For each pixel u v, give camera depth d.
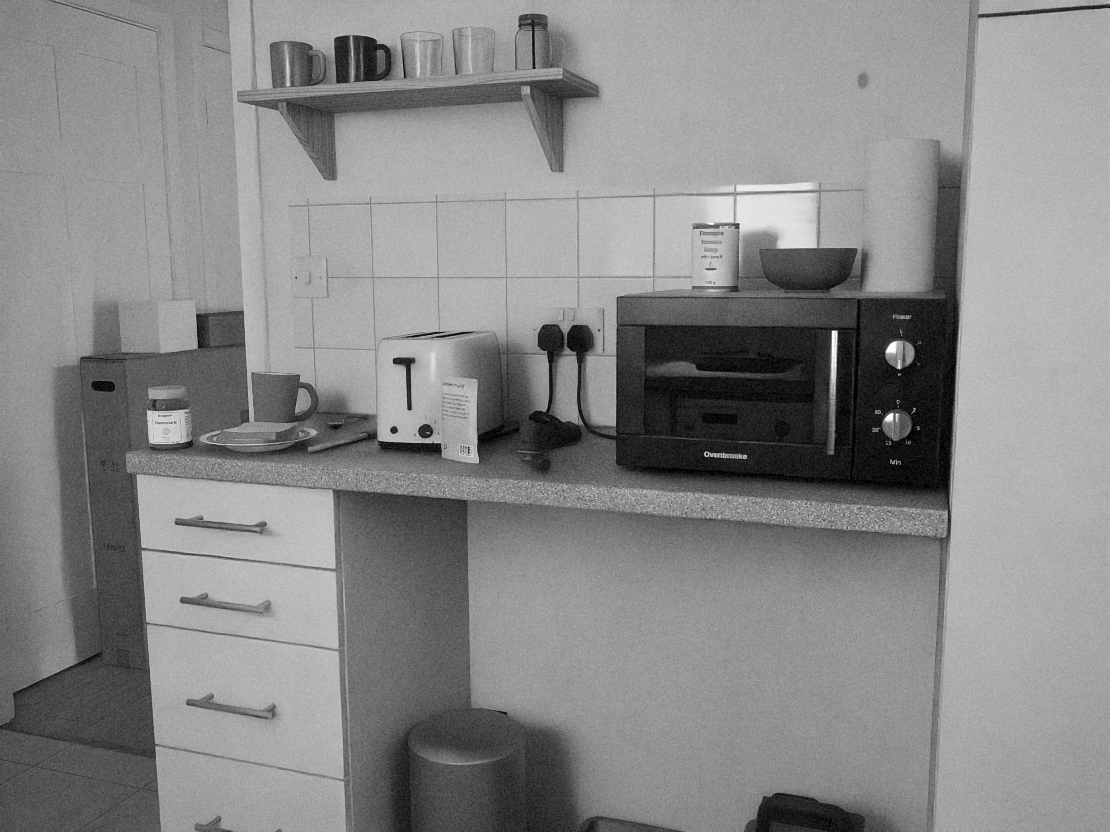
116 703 2.915
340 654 1.704
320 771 1.747
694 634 2.012
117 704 2.908
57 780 2.480
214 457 1.714
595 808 2.142
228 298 3.793
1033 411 1.275
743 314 1.460
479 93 1.879
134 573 3.103
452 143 2.036
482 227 2.033
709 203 1.875
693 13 1.842
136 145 3.332
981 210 1.262
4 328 2.885
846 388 1.427
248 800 1.811
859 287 1.807
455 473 1.572
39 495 3.033
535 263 2.007
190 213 3.573
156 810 2.341
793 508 1.387
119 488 3.075
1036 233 1.245
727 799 2.039
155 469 1.749
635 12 1.877
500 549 2.130
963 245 1.307
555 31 1.932
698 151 1.874
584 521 2.057
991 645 1.333
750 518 1.409
